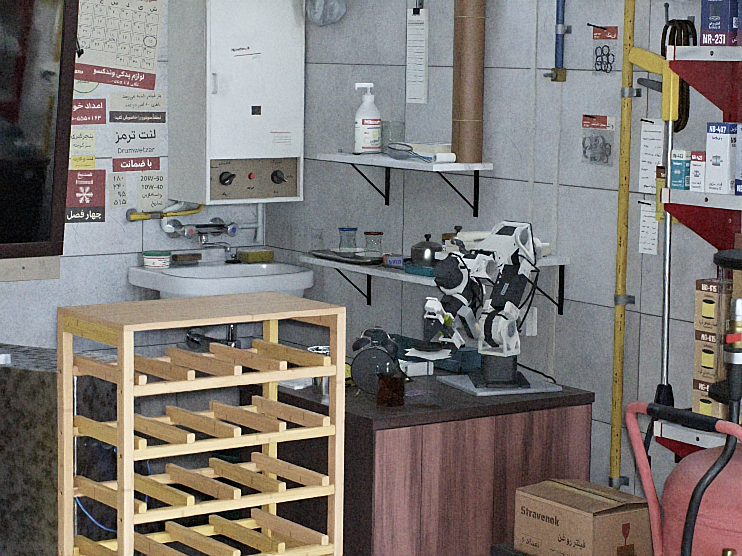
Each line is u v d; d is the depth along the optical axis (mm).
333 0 5444
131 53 5579
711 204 3966
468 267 4217
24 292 5473
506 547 4023
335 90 5542
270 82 5592
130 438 3341
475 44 4878
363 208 5456
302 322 5767
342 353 3592
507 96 4877
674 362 4418
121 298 5656
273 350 3720
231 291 5409
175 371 3437
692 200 4012
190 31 5530
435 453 4084
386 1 5301
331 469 3625
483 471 4167
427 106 5169
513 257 4404
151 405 5755
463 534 4154
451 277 4172
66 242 5531
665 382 4172
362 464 4025
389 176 5334
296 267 5698
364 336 5490
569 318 4723
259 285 5457
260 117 5585
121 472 3350
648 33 4427
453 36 5053
